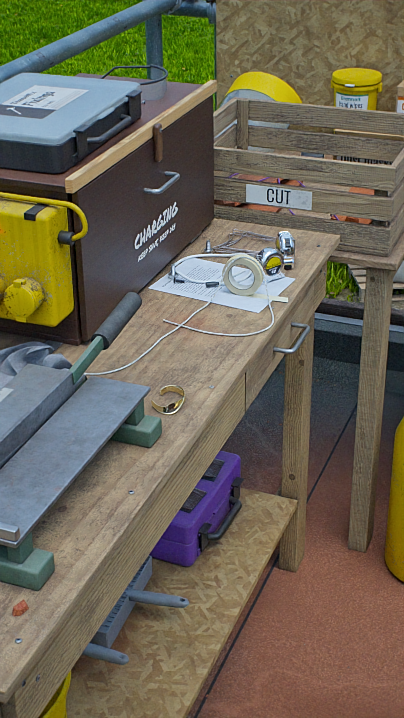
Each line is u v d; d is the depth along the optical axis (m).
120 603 2.263
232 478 2.510
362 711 2.298
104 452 1.626
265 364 2.027
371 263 2.361
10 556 1.356
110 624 2.209
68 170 1.828
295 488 2.566
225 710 2.302
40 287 1.789
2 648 1.272
